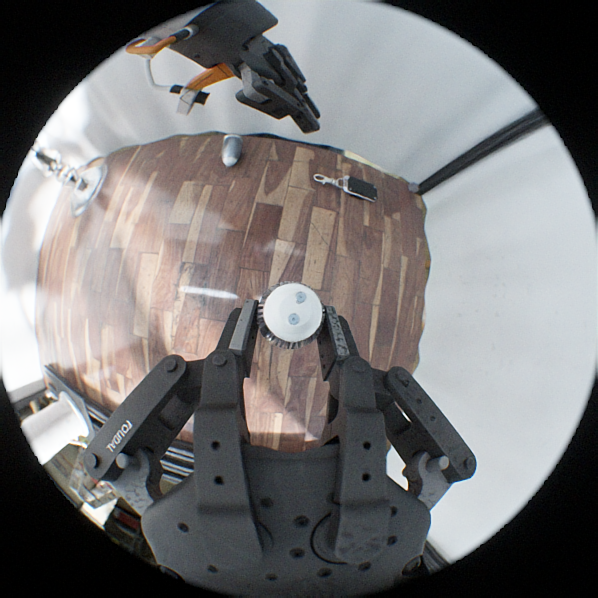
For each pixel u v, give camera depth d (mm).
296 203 262
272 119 217
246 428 52
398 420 58
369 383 55
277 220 256
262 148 251
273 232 254
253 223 249
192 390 51
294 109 92
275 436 249
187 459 187
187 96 67
